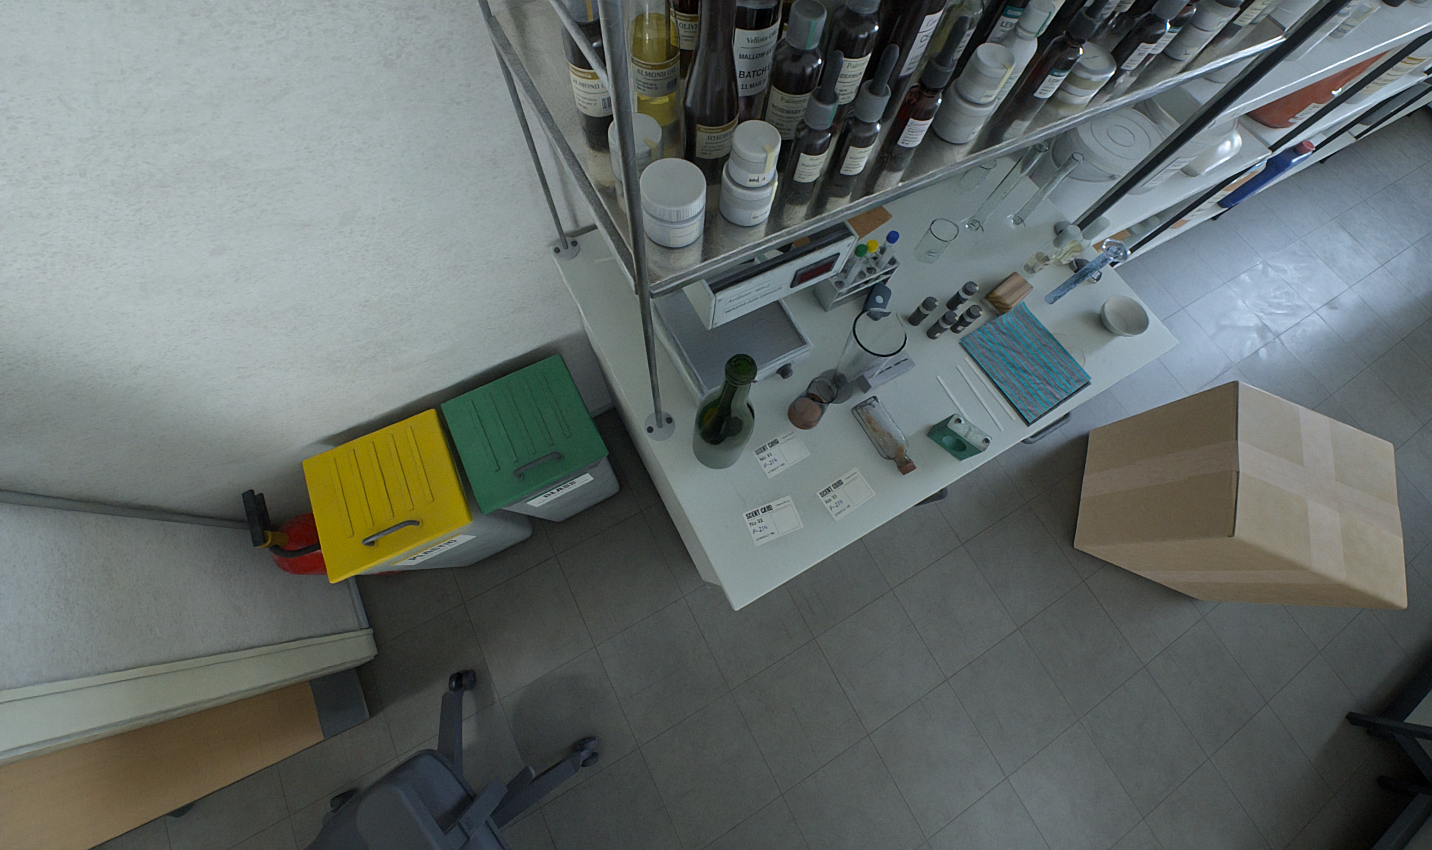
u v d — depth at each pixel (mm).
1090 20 403
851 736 1397
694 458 726
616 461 1633
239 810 1242
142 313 601
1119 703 1469
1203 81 757
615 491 1547
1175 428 1415
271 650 1045
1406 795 1367
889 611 1523
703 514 699
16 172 424
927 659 1481
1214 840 1355
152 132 453
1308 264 2147
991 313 850
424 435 1034
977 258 890
